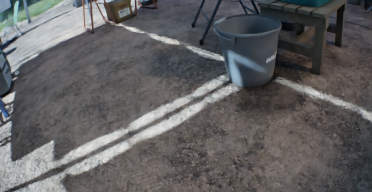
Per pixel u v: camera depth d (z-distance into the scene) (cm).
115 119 96.5
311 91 91.3
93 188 63.7
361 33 135.7
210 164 69.0
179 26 197.0
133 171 69.8
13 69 196.5
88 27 270.5
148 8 292.1
